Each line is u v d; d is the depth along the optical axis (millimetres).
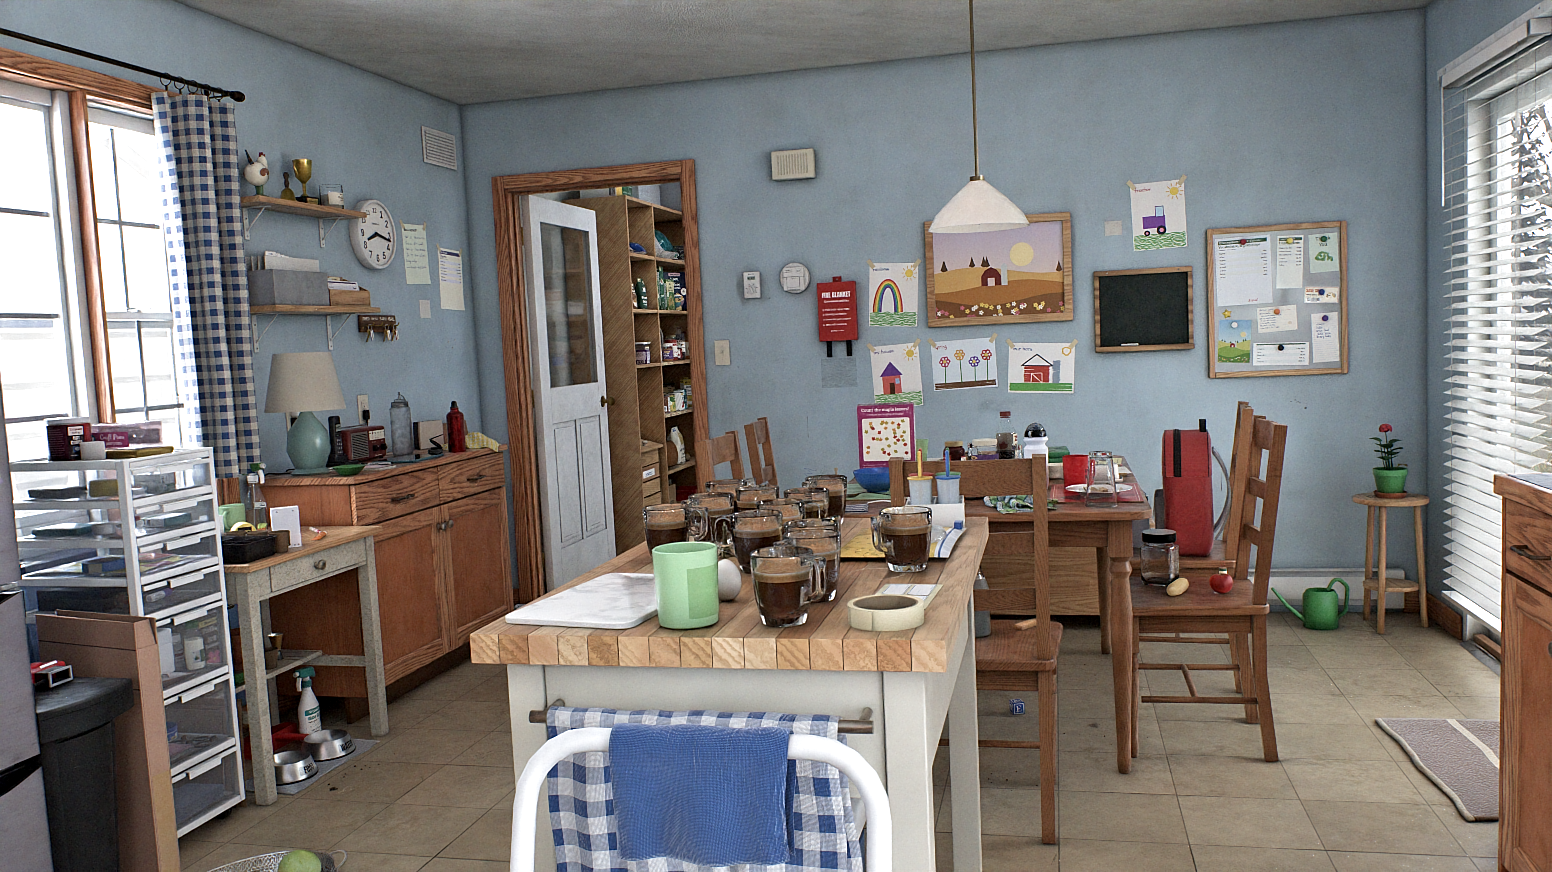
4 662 2322
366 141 4824
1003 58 5003
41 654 2859
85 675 2797
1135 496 3356
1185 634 4675
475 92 5334
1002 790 3191
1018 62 4991
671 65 5004
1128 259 4964
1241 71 4791
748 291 5329
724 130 5314
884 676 1403
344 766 3624
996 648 2951
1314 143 4754
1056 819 2985
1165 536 3526
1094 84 4928
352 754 3722
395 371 4994
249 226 4103
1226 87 4810
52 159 3398
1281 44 4747
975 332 5141
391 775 3528
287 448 4056
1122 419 5032
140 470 2920
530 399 5768
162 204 3682
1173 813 2984
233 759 3244
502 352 5670
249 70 4121
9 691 2331
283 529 3508
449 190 5484
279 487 4018
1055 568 4795
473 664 4747
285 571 3433
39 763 2461
